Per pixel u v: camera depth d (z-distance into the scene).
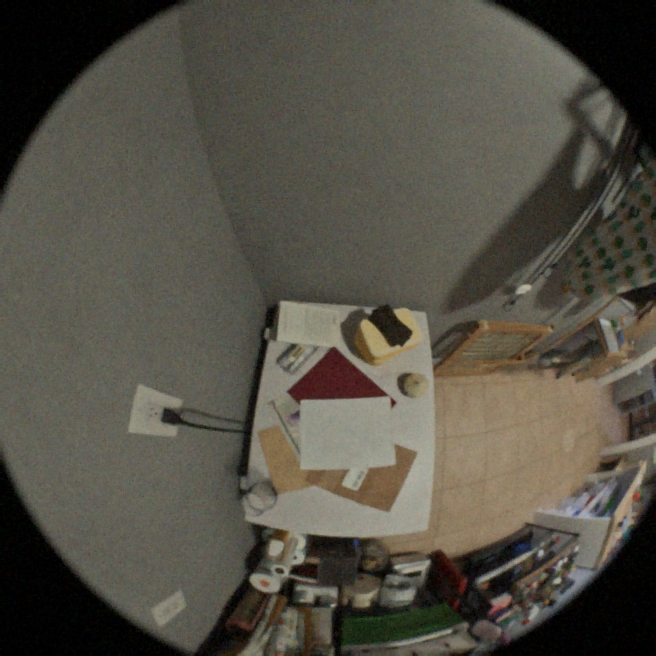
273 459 0.512
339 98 0.211
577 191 0.190
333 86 0.188
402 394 0.615
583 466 0.702
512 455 0.984
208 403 0.447
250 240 0.542
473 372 1.242
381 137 0.278
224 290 0.513
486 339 0.983
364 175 0.360
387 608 0.279
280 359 0.667
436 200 0.385
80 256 0.105
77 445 0.080
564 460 0.829
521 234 0.391
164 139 0.167
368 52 0.118
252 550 0.514
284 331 0.629
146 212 0.204
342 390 0.621
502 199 0.327
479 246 0.473
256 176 0.364
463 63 0.090
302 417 0.577
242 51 0.094
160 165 0.190
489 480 0.923
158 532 0.152
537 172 0.223
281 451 0.526
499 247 0.455
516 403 1.179
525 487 0.822
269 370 0.648
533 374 1.283
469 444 1.075
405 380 0.604
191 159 0.257
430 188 0.361
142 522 0.131
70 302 0.100
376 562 0.605
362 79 0.172
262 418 0.574
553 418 1.062
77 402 0.102
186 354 0.369
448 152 0.274
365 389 0.623
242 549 0.439
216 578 0.218
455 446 1.079
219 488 0.429
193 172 0.280
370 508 0.445
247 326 0.684
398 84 0.171
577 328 0.648
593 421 0.915
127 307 0.207
